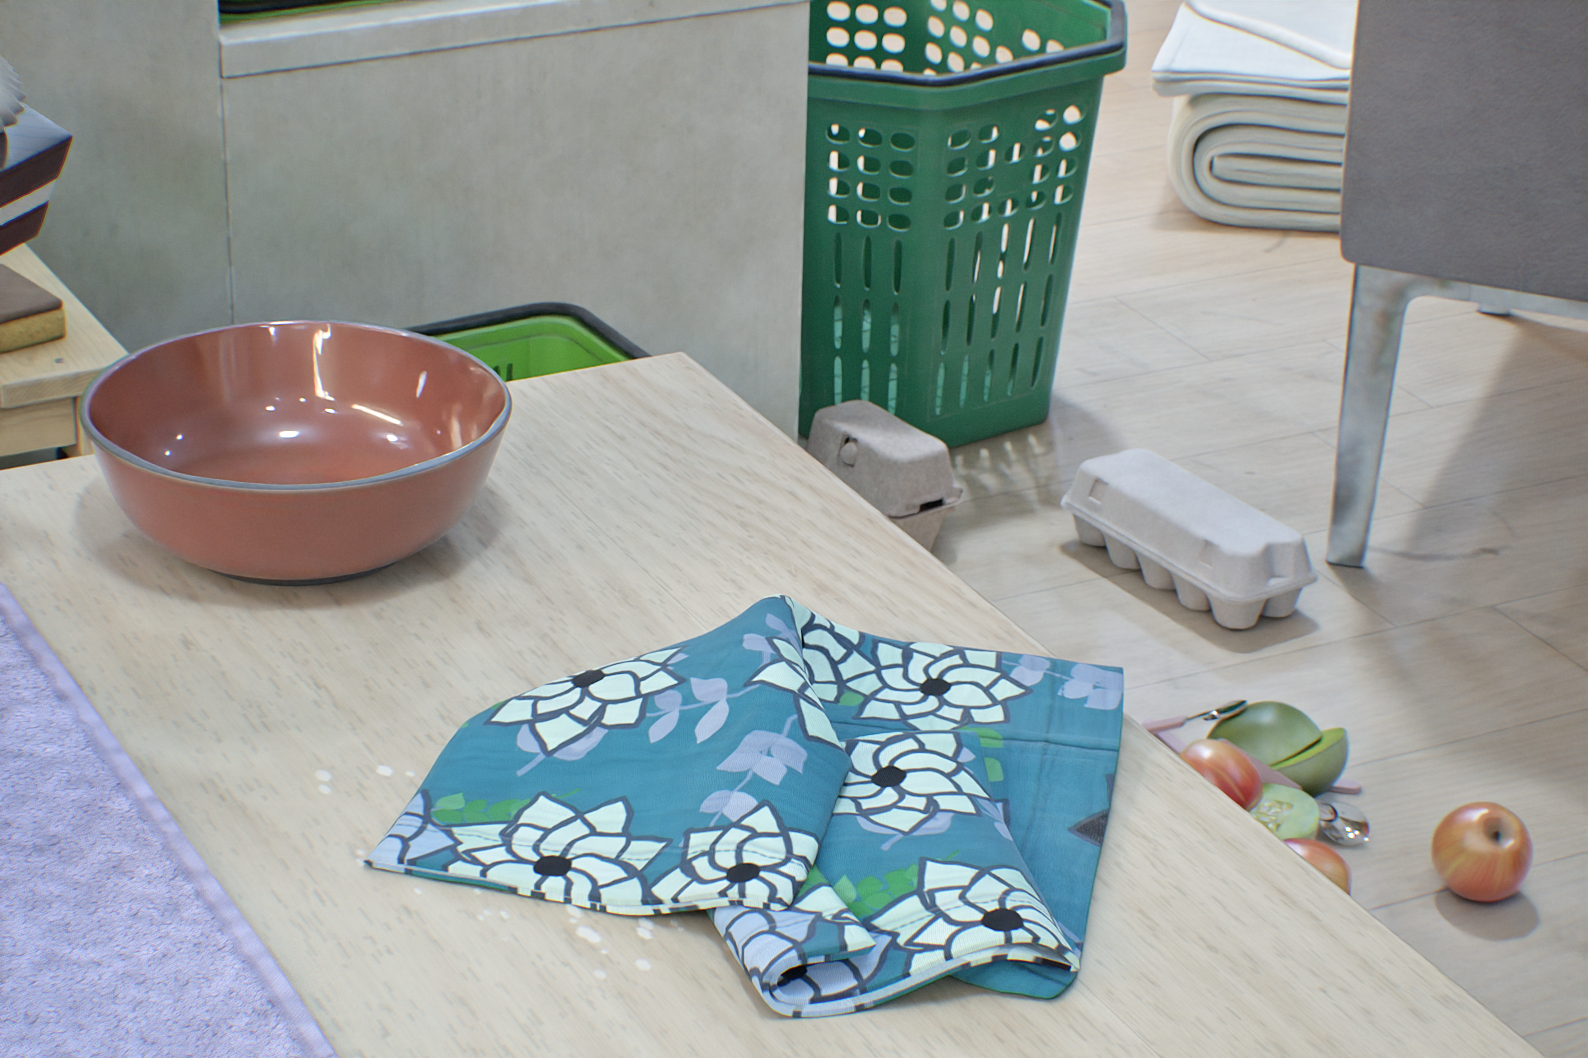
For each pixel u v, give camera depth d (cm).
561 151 308.0
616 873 110.9
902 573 131.1
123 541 132.0
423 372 135.9
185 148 292.4
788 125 317.1
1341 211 318.3
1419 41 308.5
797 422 330.2
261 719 120.4
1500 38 305.8
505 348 303.1
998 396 354.4
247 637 125.6
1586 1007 268.3
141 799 114.6
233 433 136.4
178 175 293.0
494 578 130.0
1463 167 311.6
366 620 126.9
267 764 117.7
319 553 126.0
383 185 301.7
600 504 135.7
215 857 112.5
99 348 254.7
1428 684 313.0
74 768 116.2
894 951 106.5
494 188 306.5
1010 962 106.4
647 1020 104.9
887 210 339.0
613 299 316.2
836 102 334.8
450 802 114.8
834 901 107.7
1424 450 356.5
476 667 124.0
